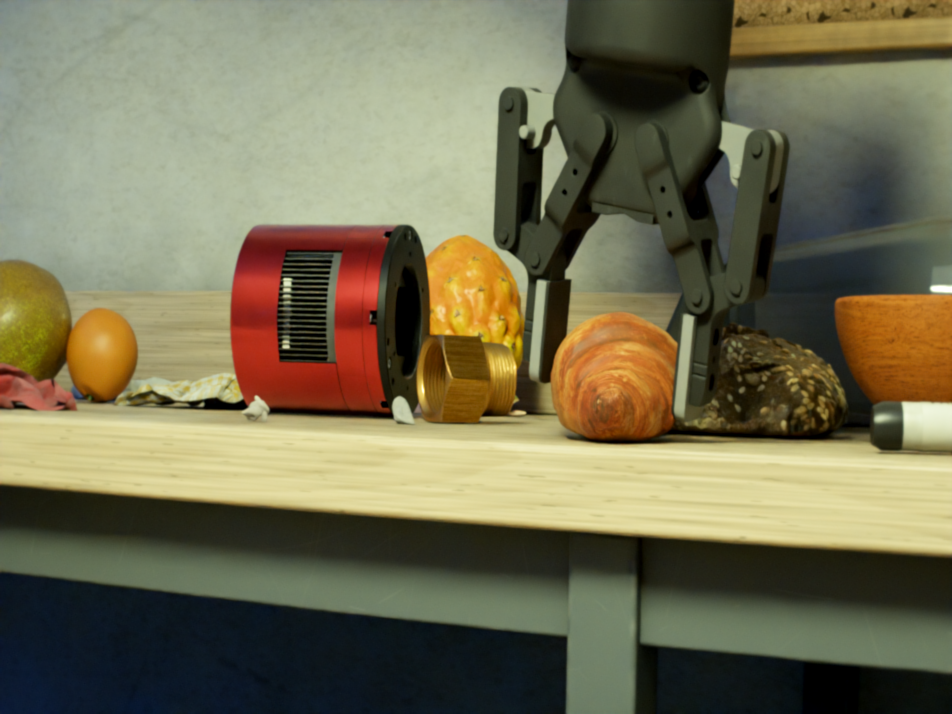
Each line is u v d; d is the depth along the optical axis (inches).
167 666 52.84
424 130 48.84
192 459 29.38
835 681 41.09
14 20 56.34
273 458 28.59
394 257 36.61
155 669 53.07
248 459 28.83
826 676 41.20
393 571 28.59
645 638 26.46
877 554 24.77
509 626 27.56
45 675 55.21
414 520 28.42
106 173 54.31
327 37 50.44
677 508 25.22
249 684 51.38
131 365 42.65
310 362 36.75
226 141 52.10
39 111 55.72
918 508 23.54
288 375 37.03
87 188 54.67
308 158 50.68
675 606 26.24
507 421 38.40
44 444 30.98
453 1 48.47
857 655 24.88
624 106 28.03
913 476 23.58
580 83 28.45
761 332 33.62
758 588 25.62
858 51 42.56
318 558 29.29
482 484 26.74
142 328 52.62
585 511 25.92
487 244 47.84
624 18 26.78
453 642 48.13
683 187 27.62
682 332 27.74
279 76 51.22
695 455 25.13
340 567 29.08
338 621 49.93
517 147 29.18
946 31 41.33
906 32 41.80
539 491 26.28
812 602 25.22
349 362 36.46
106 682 53.99
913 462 23.65
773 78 44.01
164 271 53.13
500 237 29.44
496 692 47.48
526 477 26.39
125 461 30.07
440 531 28.18
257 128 51.56
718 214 44.67
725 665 44.36
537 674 46.90
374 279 36.27
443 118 48.56
